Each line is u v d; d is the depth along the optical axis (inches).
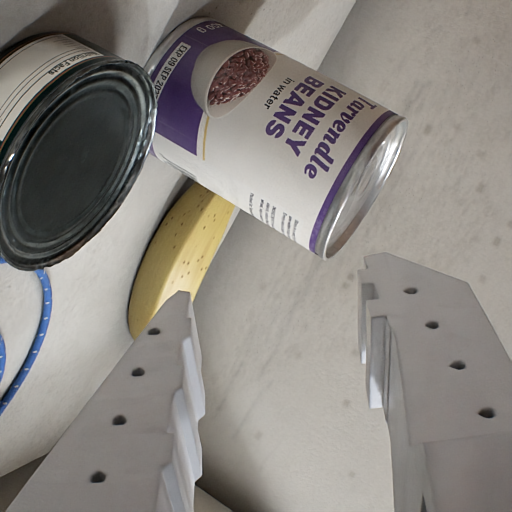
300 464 21.68
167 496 2.97
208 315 22.45
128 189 10.92
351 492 21.18
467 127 19.56
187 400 3.57
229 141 11.30
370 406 4.14
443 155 19.83
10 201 8.42
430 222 20.06
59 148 8.79
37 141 8.23
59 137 8.65
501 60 19.10
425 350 3.43
